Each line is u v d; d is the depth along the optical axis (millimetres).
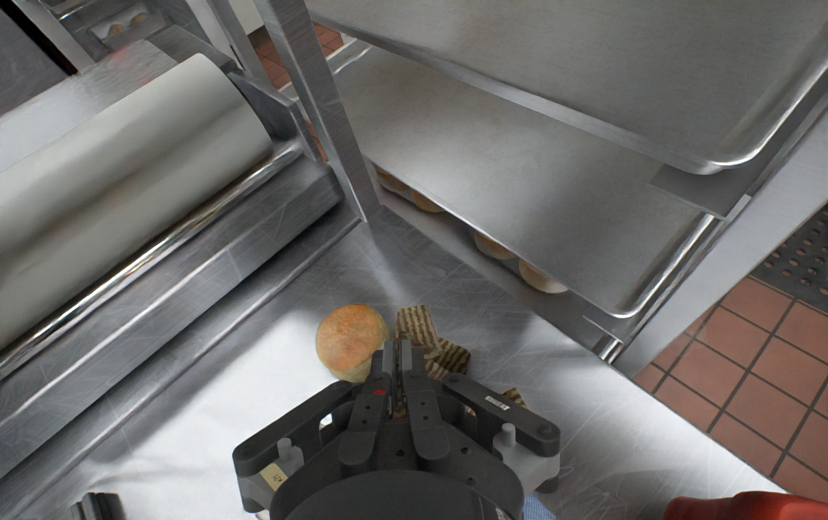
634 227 442
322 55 345
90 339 411
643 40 304
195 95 381
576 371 374
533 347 394
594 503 318
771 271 1262
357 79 707
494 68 321
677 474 318
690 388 1136
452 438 147
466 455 138
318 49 340
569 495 324
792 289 1224
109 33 1826
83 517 371
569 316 604
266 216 462
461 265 461
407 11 399
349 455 130
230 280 475
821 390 1075
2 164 449
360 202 489
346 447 134
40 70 1500
